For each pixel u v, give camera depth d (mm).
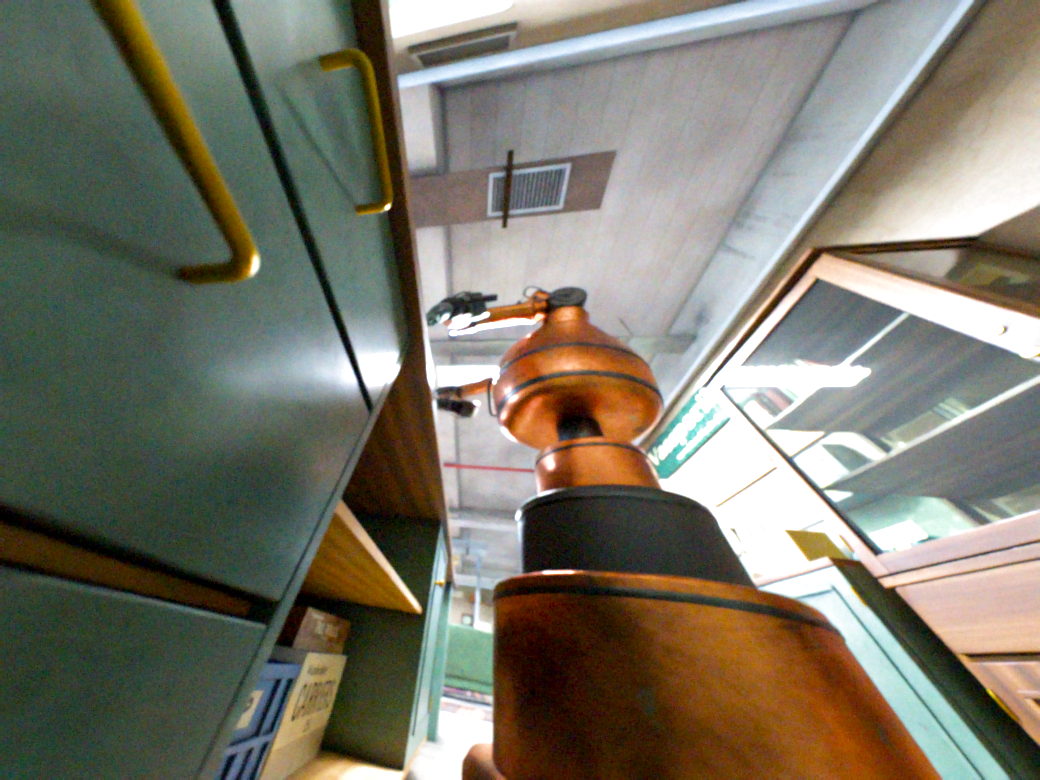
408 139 1709
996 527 699
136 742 133
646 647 319
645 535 438
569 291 997
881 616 865
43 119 95
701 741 263
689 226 2131
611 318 2733
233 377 174
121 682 126
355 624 1012
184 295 143
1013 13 983
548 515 532
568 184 1744
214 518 166
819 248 1113
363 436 372
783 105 1657
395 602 889
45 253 98
